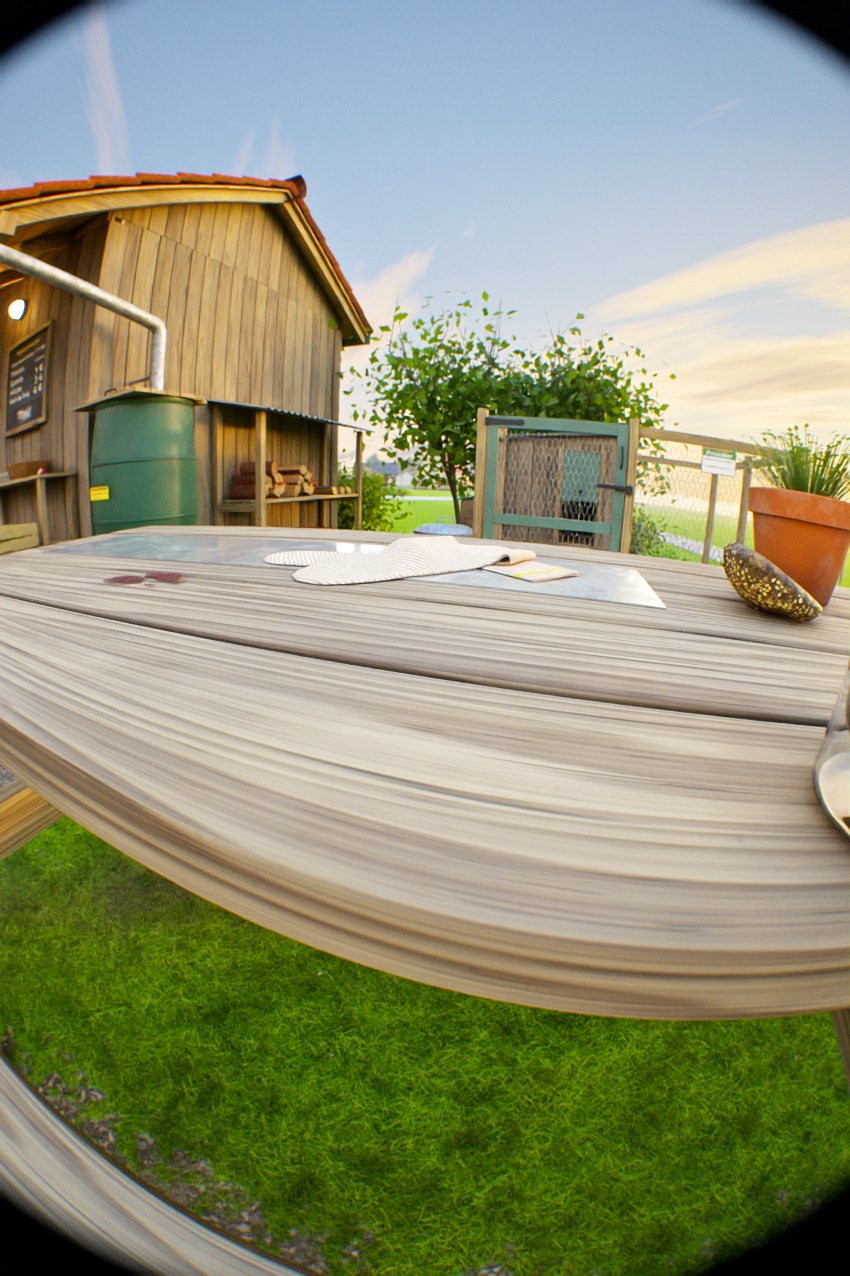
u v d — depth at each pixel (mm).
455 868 109
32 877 757
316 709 189
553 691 219
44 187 973
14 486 2199
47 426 2032
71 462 2023
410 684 216
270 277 2969
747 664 248
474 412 5195
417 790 140
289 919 114
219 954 708
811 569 409
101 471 1770
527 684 223
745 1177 225
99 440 1746
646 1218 217
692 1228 173
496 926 92
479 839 119
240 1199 264
